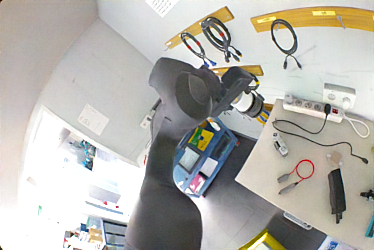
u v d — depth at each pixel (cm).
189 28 55.6
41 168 154.4
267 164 51.0
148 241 10.2
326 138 35.8
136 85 128.7
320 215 23.7
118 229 150.9
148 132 148.9
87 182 236.2
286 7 22.4
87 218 119.9
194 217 13.9
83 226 111.3
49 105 80.4
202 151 143.7
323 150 35.0
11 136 39.4
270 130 58.4
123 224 152.1
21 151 61.6
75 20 56.8
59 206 94.6
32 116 69.1
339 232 13.6
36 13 17.5
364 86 16.6
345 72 21.7
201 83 26.4
